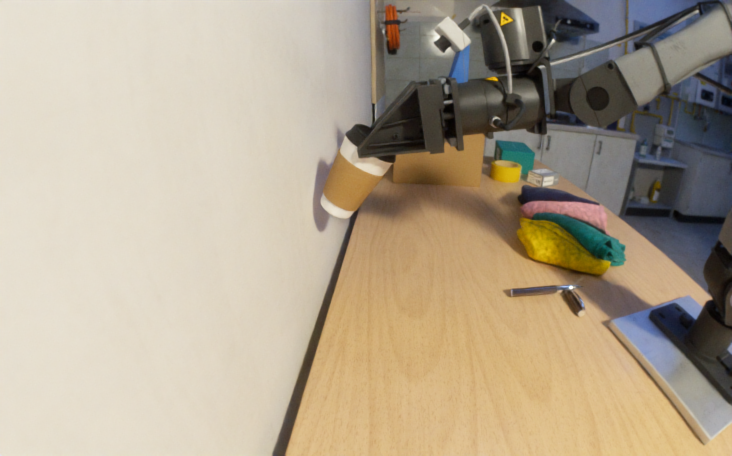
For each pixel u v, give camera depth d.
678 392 0.222
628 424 0.222
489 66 0.309
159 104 0.129
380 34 1.528
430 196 0.831
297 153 0.348
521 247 0.572
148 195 0.127
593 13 2.081
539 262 0.520
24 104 0.062
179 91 0.142
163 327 0.135
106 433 0.088
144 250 0.125
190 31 0.142
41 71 0.065
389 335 0.386
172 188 0.144
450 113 0.294
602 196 2.223
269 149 0.268
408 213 0.732
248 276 0.234
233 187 0.209
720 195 2.099
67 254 0.084
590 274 0.473
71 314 0.083
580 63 2.296
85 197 0.092
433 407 0.287
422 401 0.294
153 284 0.130
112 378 0.099
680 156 2.306
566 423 0.245
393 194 0.849
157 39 0.119
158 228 0.135
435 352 0.356
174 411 0.135
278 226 0.298
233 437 0.194
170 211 0.143
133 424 0.105
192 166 0.160
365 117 1.063
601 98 0.254
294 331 0.349
